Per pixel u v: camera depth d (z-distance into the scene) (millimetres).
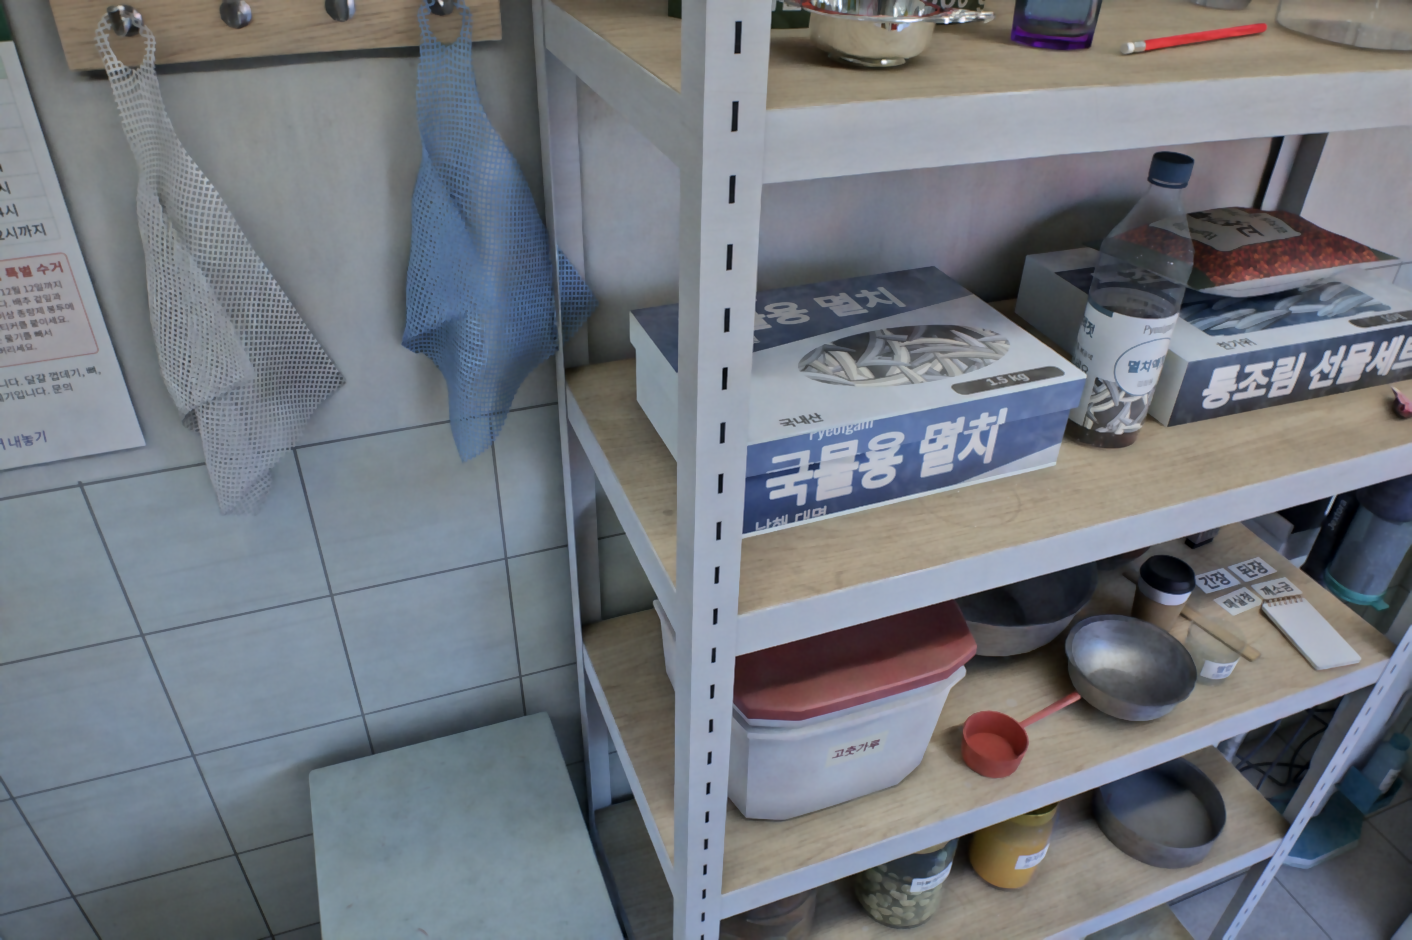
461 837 1136
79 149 788
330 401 988
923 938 1317
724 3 490
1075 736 1124
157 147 786
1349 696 1832
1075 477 902
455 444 1067
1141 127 628
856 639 962
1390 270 1486
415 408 1027
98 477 943
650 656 1215
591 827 1474
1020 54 666
